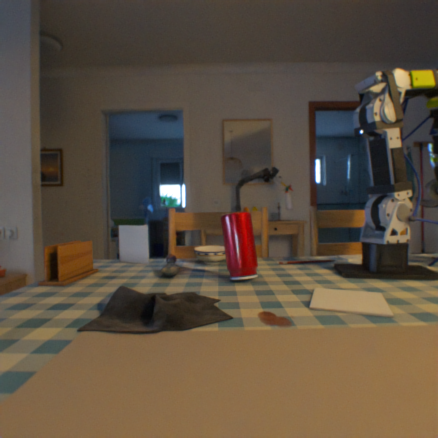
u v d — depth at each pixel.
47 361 0.289
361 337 0.327
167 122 4.703
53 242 3.096
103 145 3.121
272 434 0.186
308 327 0.368
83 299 0.502
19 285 1.833
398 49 2.741
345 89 3.064
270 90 3.066
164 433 0.188
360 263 0.796
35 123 1.933
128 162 6.176
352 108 3.089
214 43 2.630
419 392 0.224
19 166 1.886
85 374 0.259
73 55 2.772
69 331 0.364
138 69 3.035
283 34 2.503
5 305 0.468
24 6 1.870
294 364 0.273
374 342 0.313
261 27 2.403
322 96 3.066
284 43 2.641
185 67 3.026
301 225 2.771
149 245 5.630
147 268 0.779
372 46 2.692
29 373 0.266
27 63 1.876
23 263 1.895
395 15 2.247
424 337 0.321
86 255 0.706
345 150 6.159
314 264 0.796
